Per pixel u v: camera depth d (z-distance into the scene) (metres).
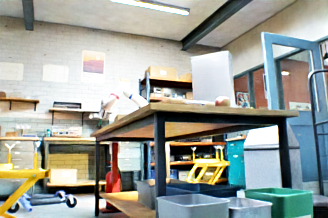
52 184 3.841
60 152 4.481
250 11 4.562
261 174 2.309
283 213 1.067
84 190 4.514
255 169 2.361
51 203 2.971
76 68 4.830
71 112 4.593
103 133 2.405
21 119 4.343
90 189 4.553
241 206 1.245
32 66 4.551
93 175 4.612
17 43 4.523
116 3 4.258
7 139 3.691
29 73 4.513
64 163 4.475
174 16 4.705
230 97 1.643
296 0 4.228
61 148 4.496
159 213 1.085
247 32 5.307
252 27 5.148
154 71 4.906
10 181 3.597
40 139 4.400
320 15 3.832
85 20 4.766
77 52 4.887
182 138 2.708
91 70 4.915
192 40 5.232
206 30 4.807
